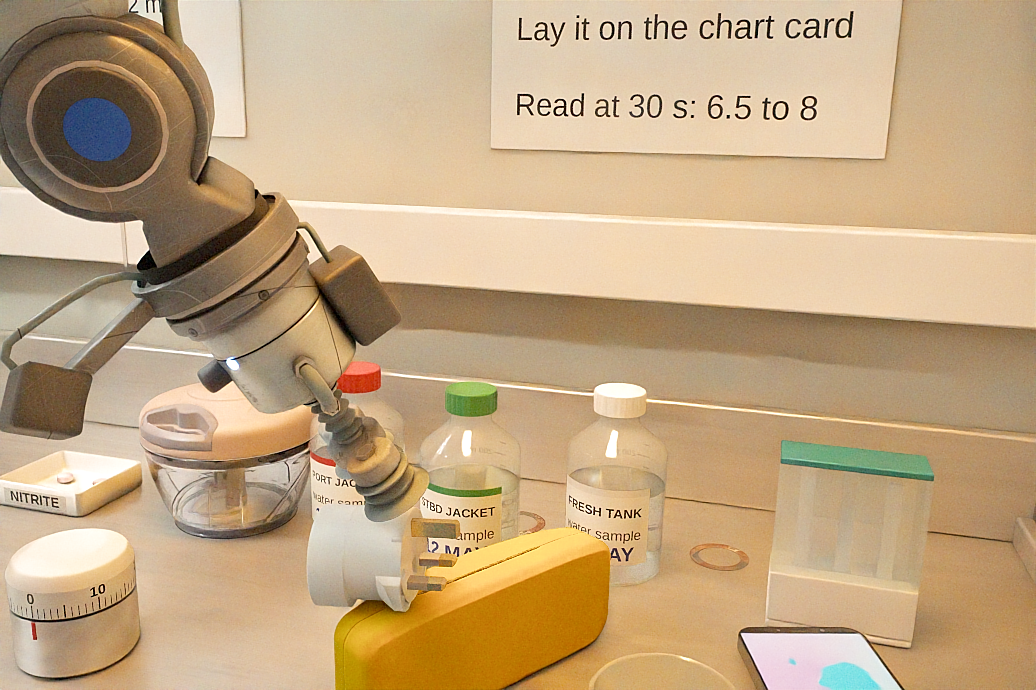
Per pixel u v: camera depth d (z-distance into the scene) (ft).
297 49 2.407
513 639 1.493
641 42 2.140
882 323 2.132
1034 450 2.047
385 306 1.246
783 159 2.116
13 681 1.508
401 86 2.346
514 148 2.286
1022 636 1.711
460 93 2.305
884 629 1.661
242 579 1.863
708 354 2.266
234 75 2.464
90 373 1.076
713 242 2.091
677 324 2.273
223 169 1.173
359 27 2.344
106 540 1.578
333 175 2.456
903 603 1.641
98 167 0.982
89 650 1.516
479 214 2.241
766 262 2.066
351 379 1.948
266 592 1.813
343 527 1.342
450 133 2.335
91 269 2.755
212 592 1.808
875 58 2.005
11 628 1.533
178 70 1.002
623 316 2.308
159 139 0.992
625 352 2.327
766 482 2.241
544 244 2.208
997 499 2.093
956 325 2.086
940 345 2.105
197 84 1.015
